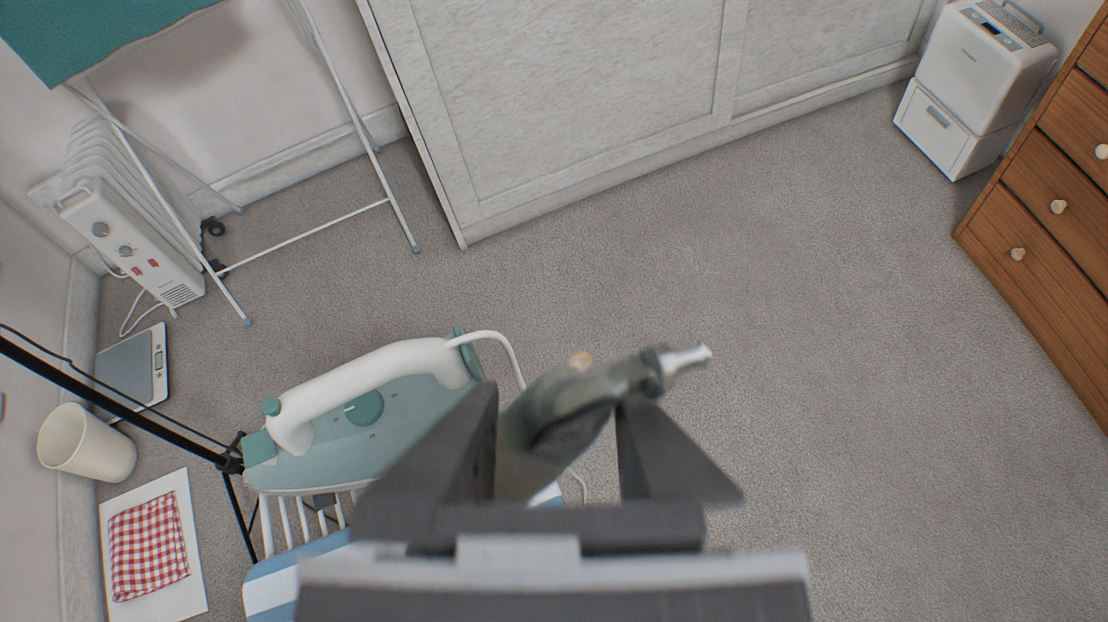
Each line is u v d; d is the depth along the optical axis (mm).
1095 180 1019
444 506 109
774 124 1831
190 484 1490
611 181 1767
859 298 1491
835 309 1486
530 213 1748
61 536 1313
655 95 1538
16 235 1559
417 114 1297
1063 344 1258
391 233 1823
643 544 107
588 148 1614
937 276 1486
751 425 1370
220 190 1779
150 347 1708
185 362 1695
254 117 1752
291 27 1567
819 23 1556
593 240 1701
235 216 1976
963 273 1478
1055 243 1193
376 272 1755
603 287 1618
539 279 1660
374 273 1754
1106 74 905
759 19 1471
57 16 824
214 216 1878
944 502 1204
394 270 1749
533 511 108
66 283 1754
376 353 462
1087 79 953
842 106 1841
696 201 1721
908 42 1750
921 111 1622
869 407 1345
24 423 1351
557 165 1624
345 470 520
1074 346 1221
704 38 1429
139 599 1335
